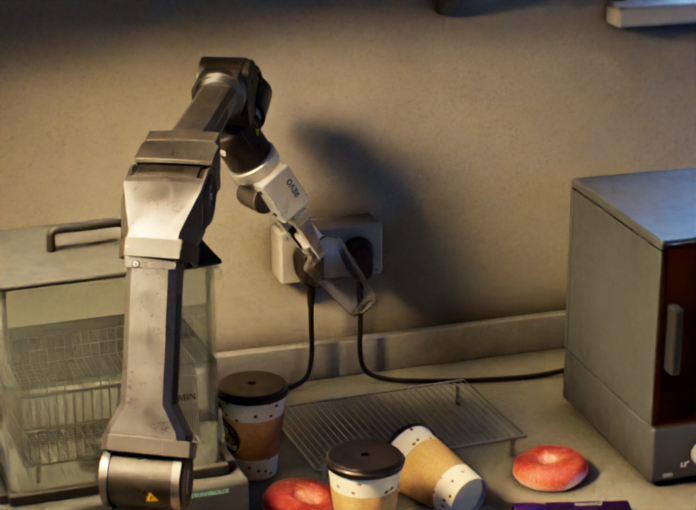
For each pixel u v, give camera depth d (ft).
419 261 7.890
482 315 8.076
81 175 7.284
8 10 6.975
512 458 7.050
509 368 7.901
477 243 7.952
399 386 7.719
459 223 7.893
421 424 6.730
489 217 7.930
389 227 7.792
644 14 7.724
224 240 7.571
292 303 7.762
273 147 6.958
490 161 7.844
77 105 7.186
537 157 7.911
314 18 7.384
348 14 7.425
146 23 7.168
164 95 7.288
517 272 8.062
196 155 5.993
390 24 7.497
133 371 5.783
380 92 7.580
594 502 6.499
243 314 7.706
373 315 7.903
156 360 5.770
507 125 7.815
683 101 8.054
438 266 7.927
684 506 6.650
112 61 7.174
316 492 6.618
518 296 8.103
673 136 8.095
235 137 6.808
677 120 8.075
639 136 8.039
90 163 7.280
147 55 7.212
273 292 7.718
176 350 5.826
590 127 7.946
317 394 7.640
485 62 7.687
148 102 7.276
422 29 7.549
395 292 7.901
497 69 7.715
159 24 7.186
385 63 7.545
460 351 7.961
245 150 6.849
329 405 7.533
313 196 7.635
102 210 7.360
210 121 6.251
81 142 7.240
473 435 7.252
